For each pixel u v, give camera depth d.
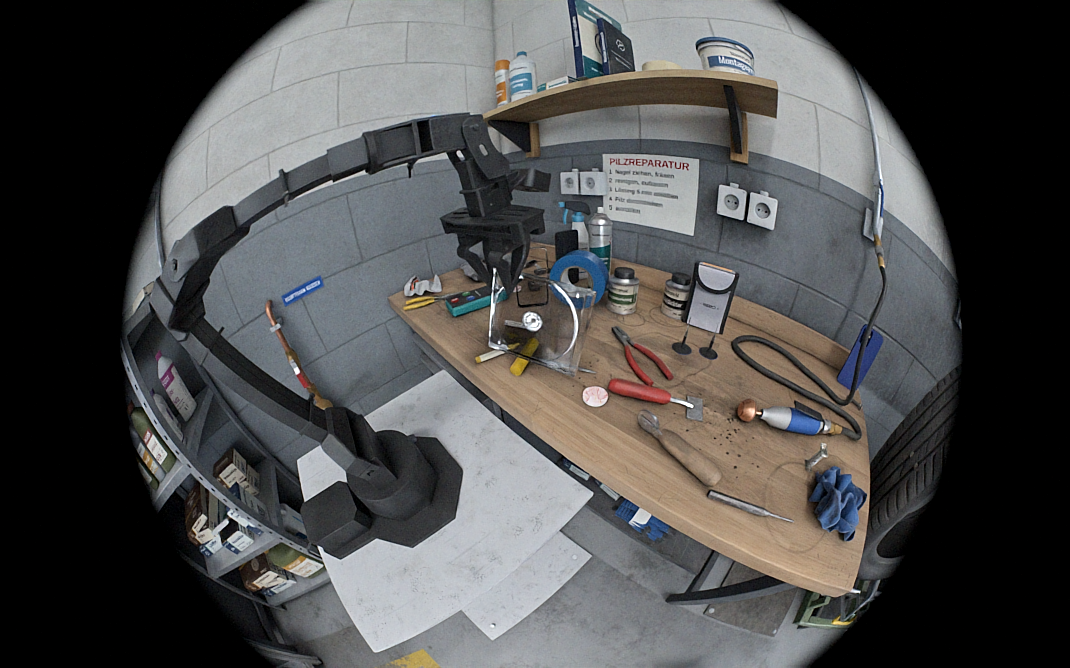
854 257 0.265
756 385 0.383
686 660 0.303
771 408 0.301
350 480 0.270
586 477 0.921
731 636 0.320
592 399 0.394
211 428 0.349
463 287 0.812
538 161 0.817
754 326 0.537
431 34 0.380
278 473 0.627
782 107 0.215
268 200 0.100
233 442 0.442
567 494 0.342
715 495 0.237
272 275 0.491
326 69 0.243
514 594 0.668
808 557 0.118
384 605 0.179
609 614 0.576
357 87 0.379
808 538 0.140
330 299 0.684
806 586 0.092
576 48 0.291
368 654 0.291
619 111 0.524
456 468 0.374
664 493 0.263
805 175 0.283
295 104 0.258
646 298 0.680
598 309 0.638
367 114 0.472
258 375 0.156
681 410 0.366
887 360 0.234
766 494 0.221
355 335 0.801
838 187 0.222
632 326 0.567
